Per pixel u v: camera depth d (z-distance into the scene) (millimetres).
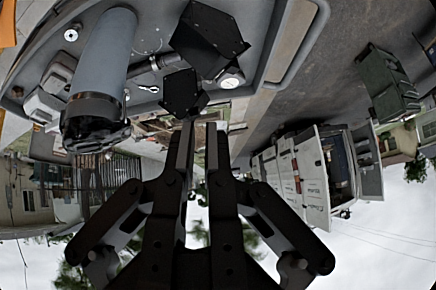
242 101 2422
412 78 1288
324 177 2246
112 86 154
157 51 324
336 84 2017
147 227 52
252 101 2479
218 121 3107
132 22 189
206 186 92
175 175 73
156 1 193
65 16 112
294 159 3260
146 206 70
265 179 6818
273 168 4758
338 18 814
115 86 158
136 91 464
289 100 2558
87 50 138
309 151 2685
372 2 451
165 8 214
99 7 158
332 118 3930
